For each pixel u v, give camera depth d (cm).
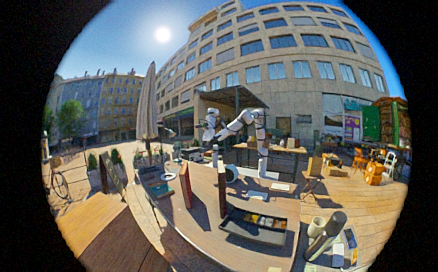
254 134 840.5
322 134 518.2
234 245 27.5
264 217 36.4
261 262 19.0
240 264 19.4
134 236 31.5
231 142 621.6
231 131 77.8
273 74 671.0
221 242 29.0
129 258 18.1
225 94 422.0
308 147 392.3
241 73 805.3
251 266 18.1
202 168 109.3
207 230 34.8
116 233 20.5
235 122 76.4
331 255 12.9
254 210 46.6
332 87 417.1
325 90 459.0
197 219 40.8
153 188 59.1
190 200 49.8
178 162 129.2
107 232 15.6
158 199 51.8
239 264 19.4
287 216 38.3
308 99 554.6
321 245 15.7
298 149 187.6
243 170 138.7
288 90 625.1
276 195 57.1
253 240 25.4
